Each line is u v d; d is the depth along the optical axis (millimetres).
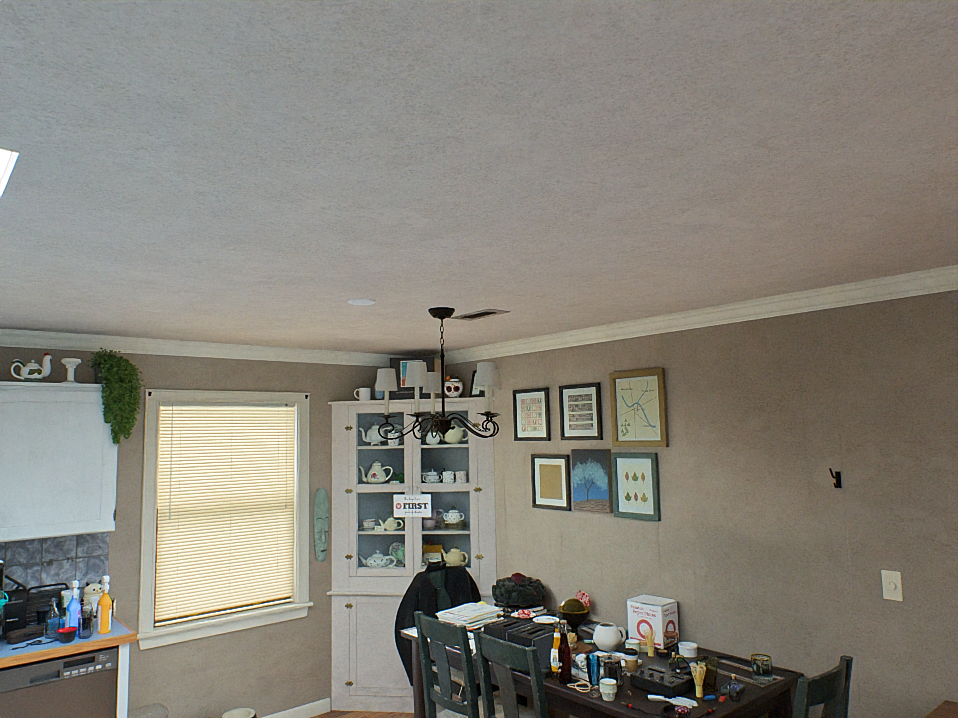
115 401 3699
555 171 1608
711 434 3462
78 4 955
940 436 2703
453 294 3004
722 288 3002
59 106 1244
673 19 1021
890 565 2814
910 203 1899
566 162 1555
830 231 2156
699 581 3471
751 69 1169
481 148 1469
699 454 3508
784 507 3160
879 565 2845
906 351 2809
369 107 1274
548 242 2211
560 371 4276
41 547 3695
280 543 4575
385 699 4638
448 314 3327
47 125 1318
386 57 1107
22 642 3257
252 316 3439
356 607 4726
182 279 2611
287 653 4520
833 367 3026
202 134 1372
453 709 3225
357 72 1150
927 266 2666
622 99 1265
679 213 1942
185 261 2348
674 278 2781
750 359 3323
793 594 3108
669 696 2772
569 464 4168
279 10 979
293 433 4710
